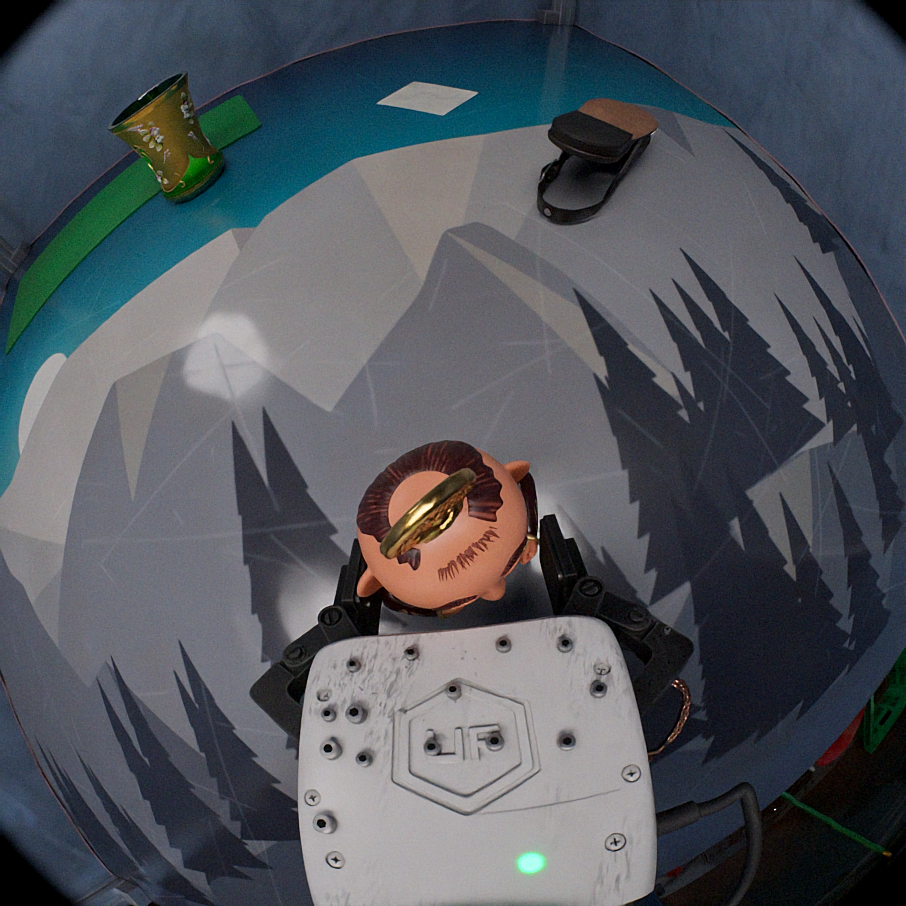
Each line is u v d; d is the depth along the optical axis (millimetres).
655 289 290
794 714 193
